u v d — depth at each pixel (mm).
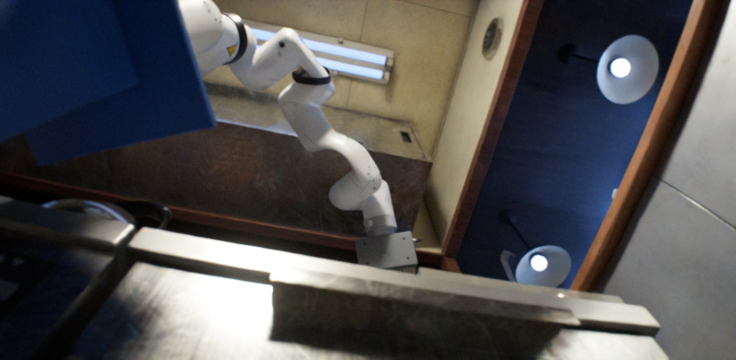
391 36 1816
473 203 1500
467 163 1537
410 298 357
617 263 678
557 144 2022
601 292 704
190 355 292
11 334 263
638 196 651
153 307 327
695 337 490
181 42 369
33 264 330
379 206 944
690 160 560
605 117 1967
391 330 363
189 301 343
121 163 1453
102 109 392
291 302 370
